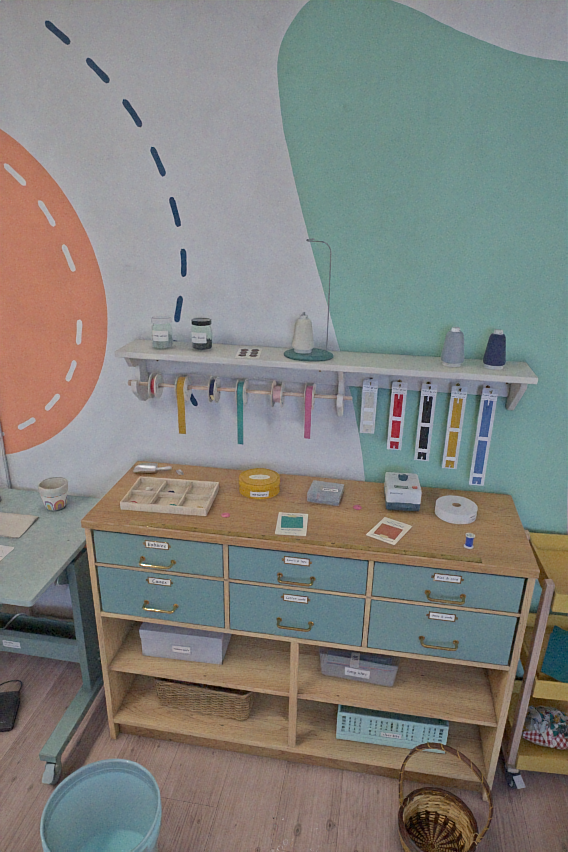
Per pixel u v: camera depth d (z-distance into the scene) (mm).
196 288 1920
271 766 2025
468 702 1885
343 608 1739
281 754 2040
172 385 1962
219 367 1984
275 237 1820
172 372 2020
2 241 1976
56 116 1802
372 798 1923
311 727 2057
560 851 1772
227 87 1694
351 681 1960
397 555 1631
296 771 2009
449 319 1819
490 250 1729
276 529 1740
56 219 1917
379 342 1881
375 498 1929
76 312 2021
